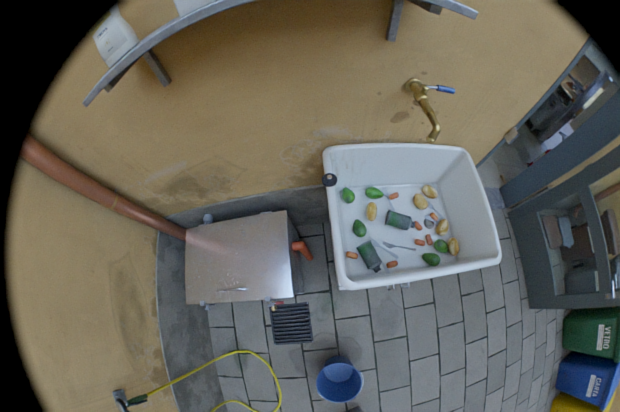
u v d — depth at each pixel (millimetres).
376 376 1316
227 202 966
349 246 887
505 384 1265
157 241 920
